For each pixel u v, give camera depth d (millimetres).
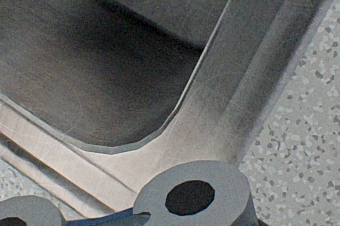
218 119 250
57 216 115
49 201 120
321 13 218
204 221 103
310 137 238
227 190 109
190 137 259
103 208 291
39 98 308
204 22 431
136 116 319
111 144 286
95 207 292
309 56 228
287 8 222
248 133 245
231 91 244
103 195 289
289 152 244
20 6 395
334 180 239
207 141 256
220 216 103
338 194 240
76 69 350
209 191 109
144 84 365
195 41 438
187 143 260
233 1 232
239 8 231
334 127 232
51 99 312
